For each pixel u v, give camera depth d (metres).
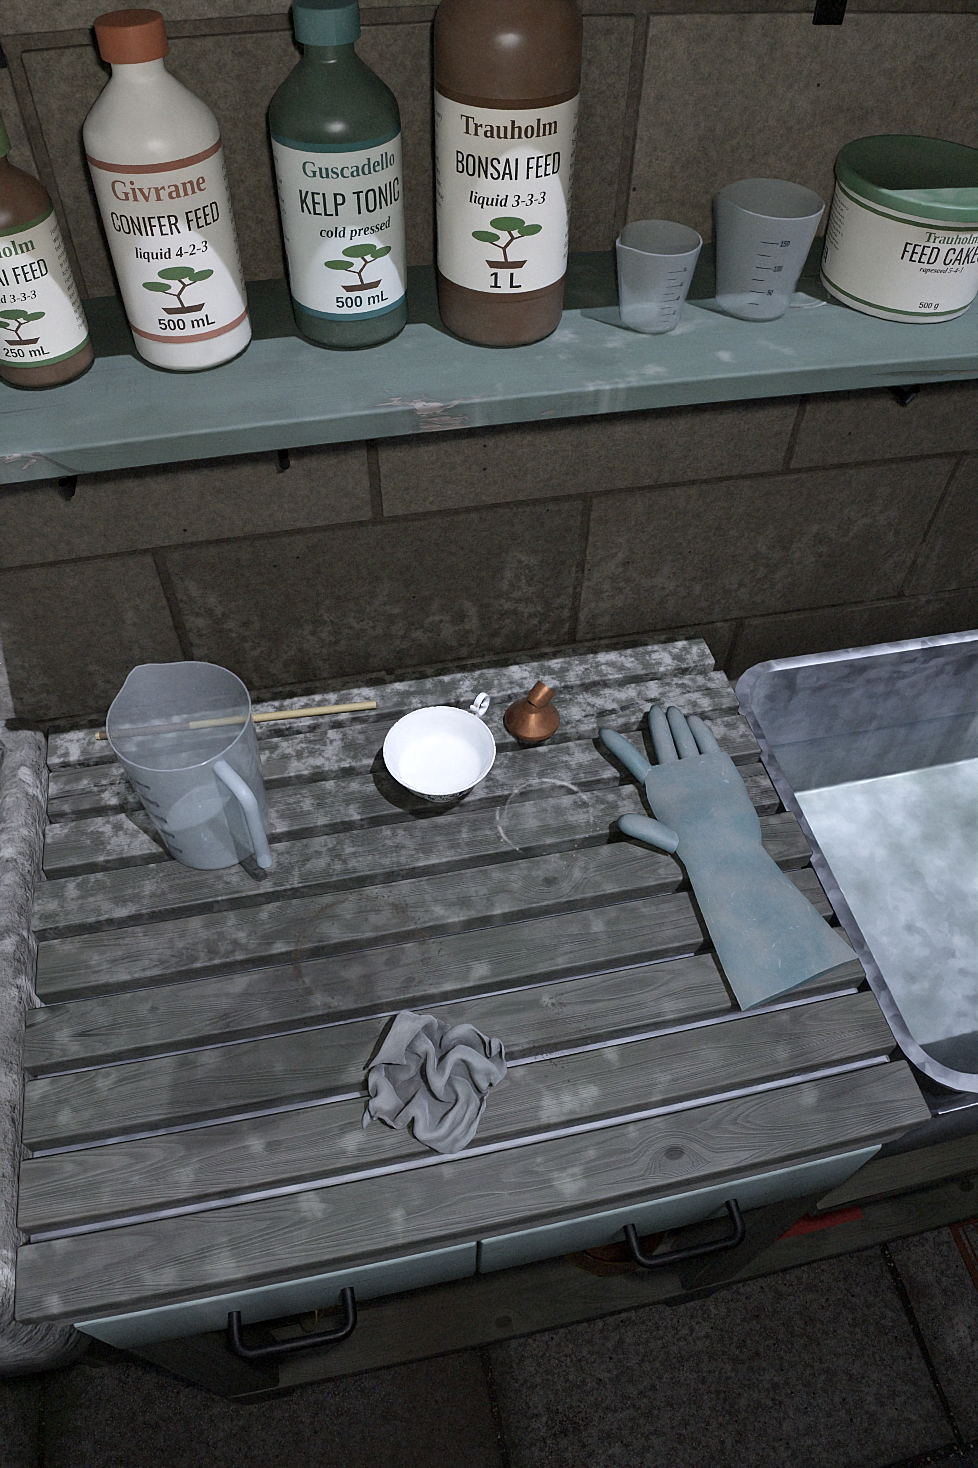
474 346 0.647
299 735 0.952
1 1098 0.711
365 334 0.631
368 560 0.936
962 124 0.721
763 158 0.714
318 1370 1.208
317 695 0.985
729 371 0.633
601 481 0.922
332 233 0.578
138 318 0.597
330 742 0.948
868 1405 1.304
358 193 0.562
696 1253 0.787
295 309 0.639
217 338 0.609
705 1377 1.327
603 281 0.707
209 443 0.591
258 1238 0.672
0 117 0.511
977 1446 1.273
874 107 0.699
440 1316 1.250
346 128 0.534
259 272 0.705
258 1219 0.680
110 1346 1.213
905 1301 1.390
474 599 1.005
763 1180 0.783
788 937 0.809
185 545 0.884
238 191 0.658
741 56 0.655
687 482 0.952
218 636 0.970
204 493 0.839
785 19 0.641
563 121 0.547
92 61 0.580
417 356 0.638
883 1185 1.000
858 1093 0.742
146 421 0.589
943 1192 1.352
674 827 0.869
